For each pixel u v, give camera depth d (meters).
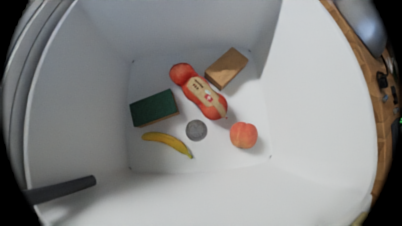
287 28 0.249
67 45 0.166
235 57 0.412
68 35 0.162
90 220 0.096
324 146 0.175
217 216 0.145
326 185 0.130
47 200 0.067
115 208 0.148
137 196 0.205
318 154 0.188
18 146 0.067
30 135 0.084
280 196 0.160
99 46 0.274
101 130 0.277
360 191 0.065
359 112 0.102
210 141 0.389
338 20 0.146
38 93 0.107
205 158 0.376
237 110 0.413
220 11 0.310
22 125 0.083
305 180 0.180
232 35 0.407
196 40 0.423
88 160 0.211
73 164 0.166
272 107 0.373
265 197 0.171
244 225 0.115
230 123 0.403
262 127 0.398
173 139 0.362
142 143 0.387
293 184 0.183
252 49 0.454
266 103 0.408
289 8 0.218
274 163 0.325
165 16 0.309
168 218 0.143
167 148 0.384
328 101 0.169
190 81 0.354
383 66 0.114
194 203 0.189
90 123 0.241
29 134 0.083
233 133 0.334
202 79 0.360
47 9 0.102
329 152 0.160
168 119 0.407
